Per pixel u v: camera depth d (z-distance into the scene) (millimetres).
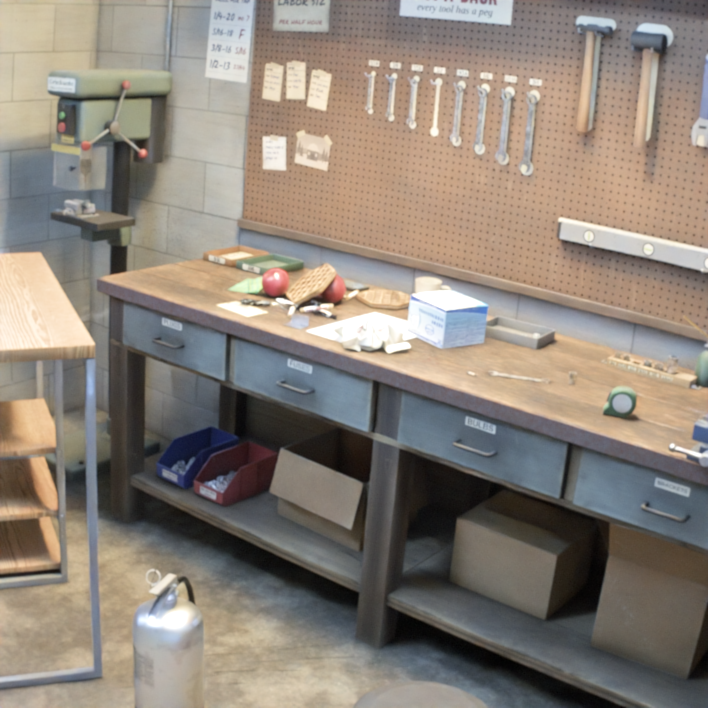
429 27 3320
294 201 3819
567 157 3119
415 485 3419
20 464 3561
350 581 3157
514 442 2651
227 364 3252
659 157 2935
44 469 3542
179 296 3360
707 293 2927
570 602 3092
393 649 3122
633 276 3064
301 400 3074
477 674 3017
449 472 3601
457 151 3355
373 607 3093
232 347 3232
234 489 3568
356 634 3159
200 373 3348
